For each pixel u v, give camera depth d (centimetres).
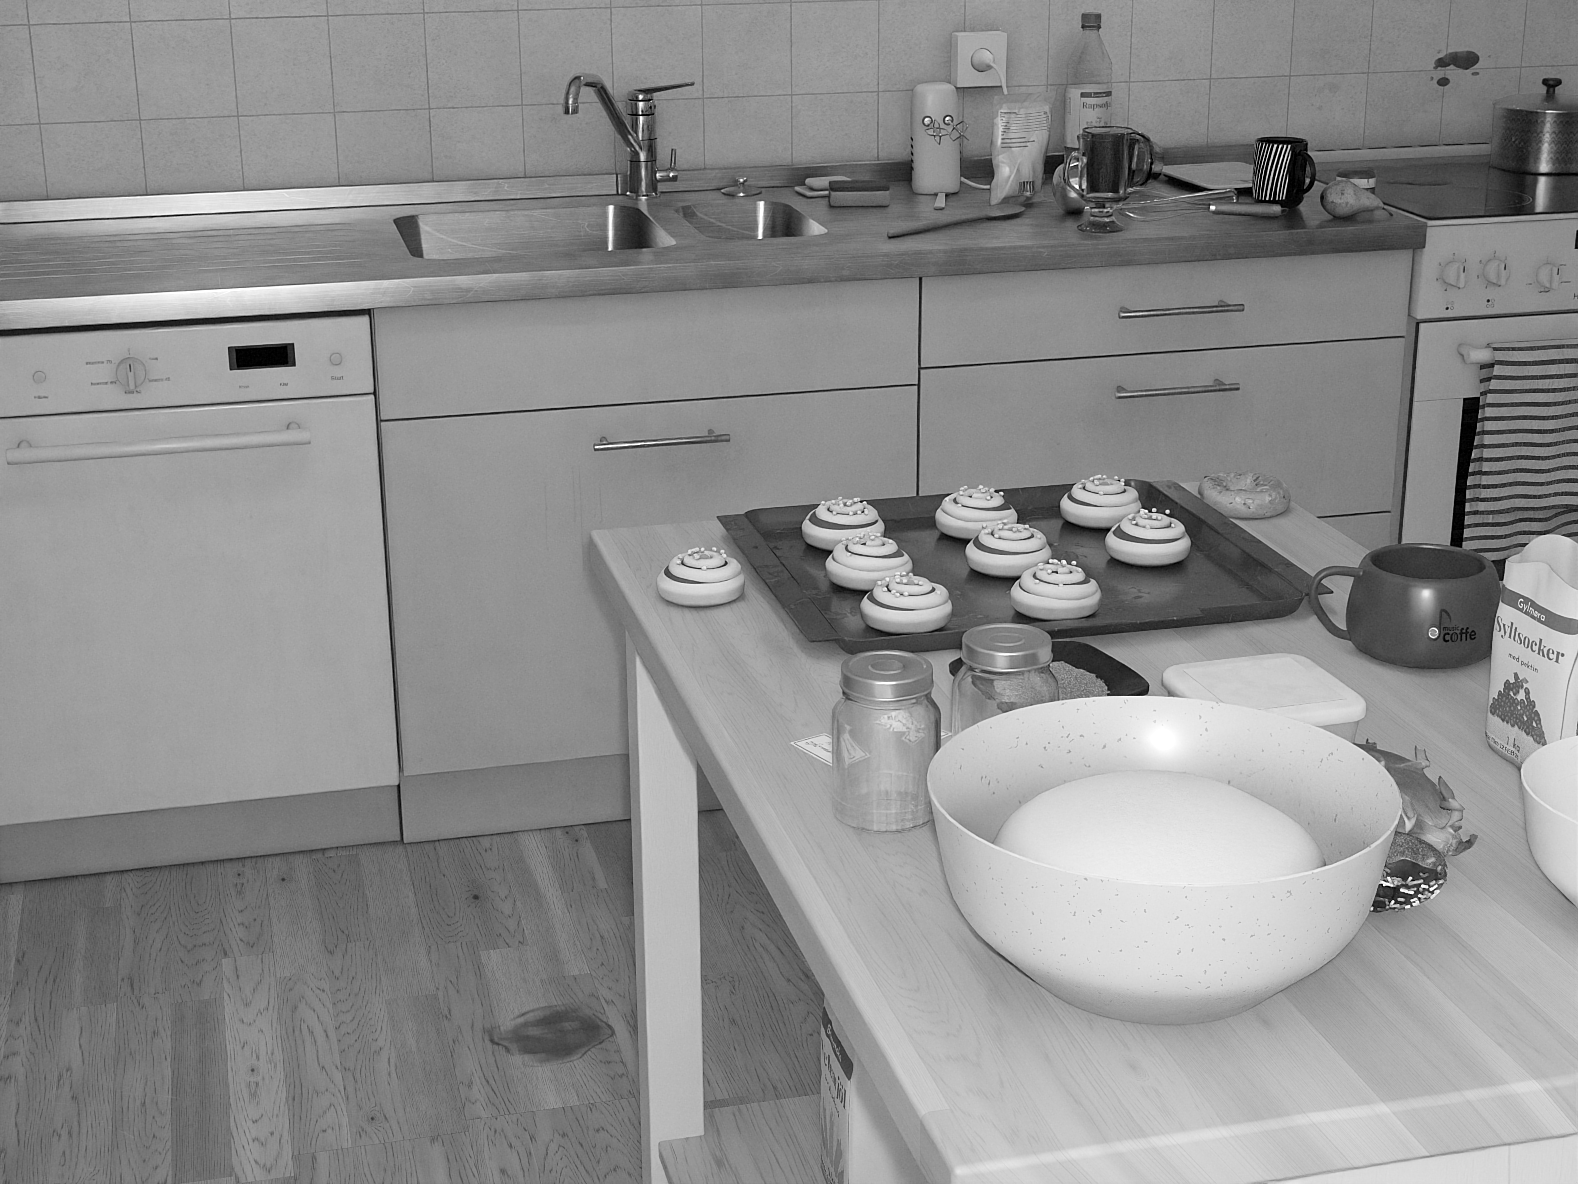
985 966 140.3
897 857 154.5
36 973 324.5
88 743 336.5
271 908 342.8
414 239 373.4
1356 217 364.9
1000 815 146.1
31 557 326.1
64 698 333.6
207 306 319.6
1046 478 362.5
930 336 350.5
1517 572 165.1
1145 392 357.2
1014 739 146.5
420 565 342.4
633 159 381.9
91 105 365.8
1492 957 141.0
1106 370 359.2
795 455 351.2
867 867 153.1
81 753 336.7
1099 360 358.4
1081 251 348.0
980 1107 125.5
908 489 357.4
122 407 322.3
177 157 371.4
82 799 338.9
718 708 179.5
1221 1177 124.1
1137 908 124.5
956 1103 125.8
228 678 338.5
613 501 346.6
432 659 347.5
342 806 359.6
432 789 361.0
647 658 196.6
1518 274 368.5
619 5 380.6
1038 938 128.5
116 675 334.3
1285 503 224.9
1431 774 166.8
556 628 350.7
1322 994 136.8
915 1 392.3
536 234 378.1
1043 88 402.5
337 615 339.5
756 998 316.6
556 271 329.8
